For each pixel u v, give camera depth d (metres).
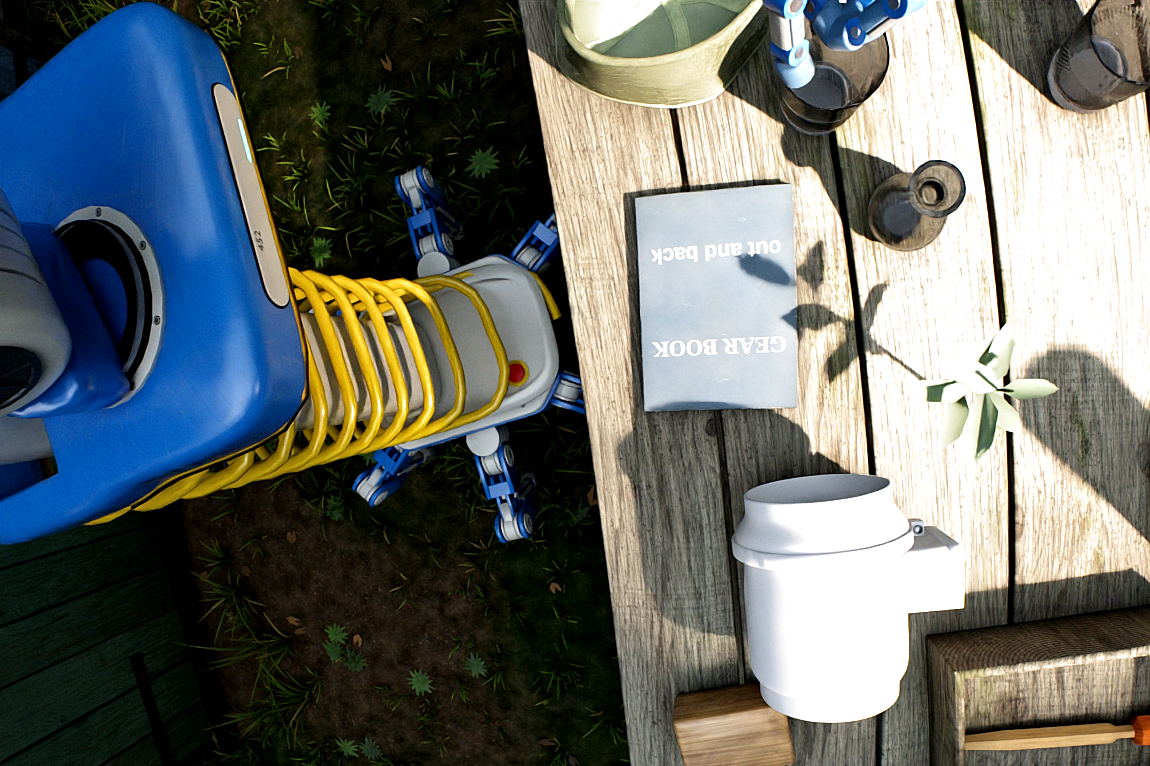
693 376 0.612
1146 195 0.463
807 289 0.575
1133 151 0.459
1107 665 0.539
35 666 1.312
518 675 1.582
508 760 1.643
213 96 0.375
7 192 0.410
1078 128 0.471
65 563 1.418
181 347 0.384
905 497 0.583
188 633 1.794
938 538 0.492
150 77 0.357
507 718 1.617
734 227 0.572
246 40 1.469
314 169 1.482
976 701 0.586
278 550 1.736
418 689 1.681
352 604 1.692
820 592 0.478
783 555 0.483
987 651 0.534
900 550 0.465
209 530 1.803
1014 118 0.486
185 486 0.589
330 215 1.495
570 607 1.503
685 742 0.641
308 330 0.831
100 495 0.446
